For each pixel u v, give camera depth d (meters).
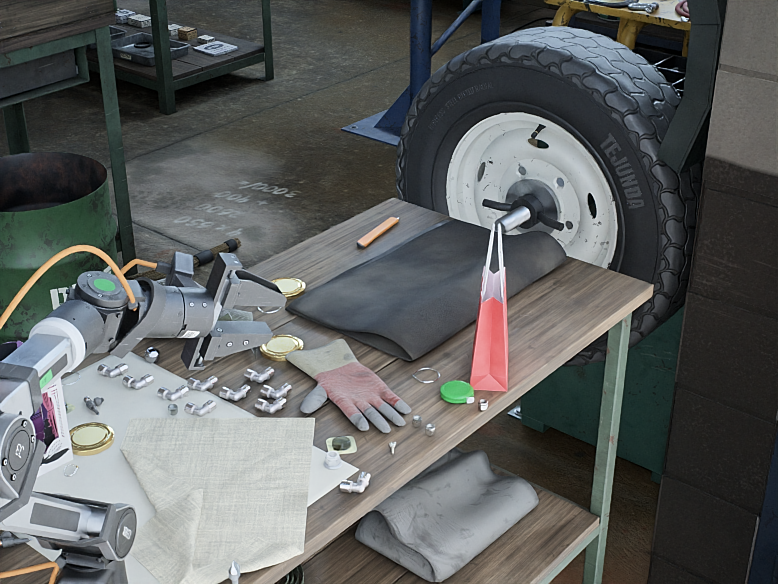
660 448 2.803
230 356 1.855
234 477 1.579
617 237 2.406
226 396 1.738
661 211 2.290
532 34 2.437
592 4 3.073
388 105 5.271
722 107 1.883
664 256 2.324
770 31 1.784
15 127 3.967
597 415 2.892
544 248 2.095
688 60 2.064
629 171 2.298
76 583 1.280
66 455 1.606
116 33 5.649
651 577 2.363
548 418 3.003
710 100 2.065
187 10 6.698
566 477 2.879
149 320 1.268
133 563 1.431
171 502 1.528
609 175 2.334
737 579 2.222
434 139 2.597
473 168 2.637
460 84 2.492
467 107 2.506
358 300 1.980
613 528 2.710
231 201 4.344
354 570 2.150
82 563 1.293
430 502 2.170
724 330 2.035
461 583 2.119
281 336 1.891
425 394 1.759
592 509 2.293
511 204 2.542
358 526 2.216
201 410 1.701
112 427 1.684
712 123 1.905
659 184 2.270
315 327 1.935
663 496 2.263
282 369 1.821
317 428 1.682
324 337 1.907
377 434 1.669
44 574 1.415
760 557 2.166
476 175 2.618
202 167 4.635
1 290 3.033
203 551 1.448
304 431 1.673
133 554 1.444
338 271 2.112
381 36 6.230
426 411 1.719
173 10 6.698
